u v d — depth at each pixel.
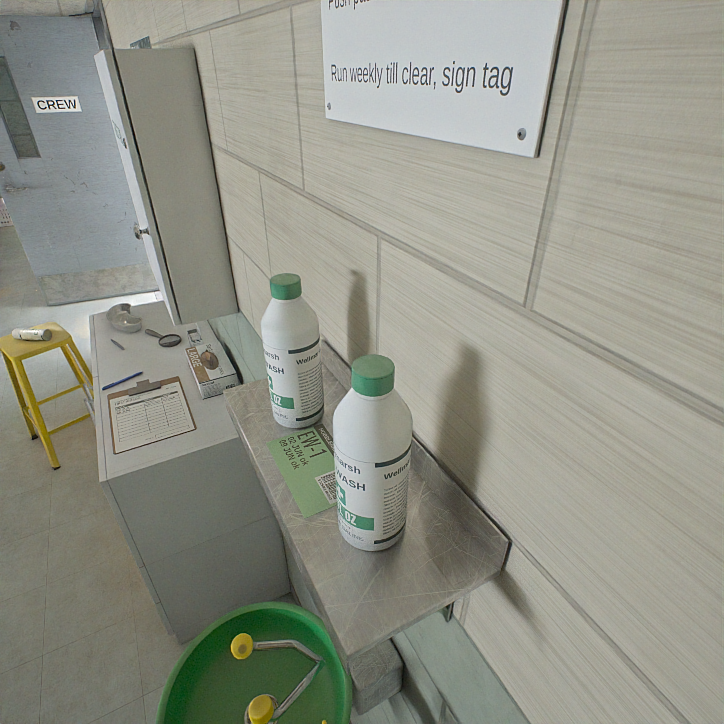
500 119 0.286
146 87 0.931
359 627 0.377
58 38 3.218
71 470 2.408
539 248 0.291
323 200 0.567
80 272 4.018
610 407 0.275
